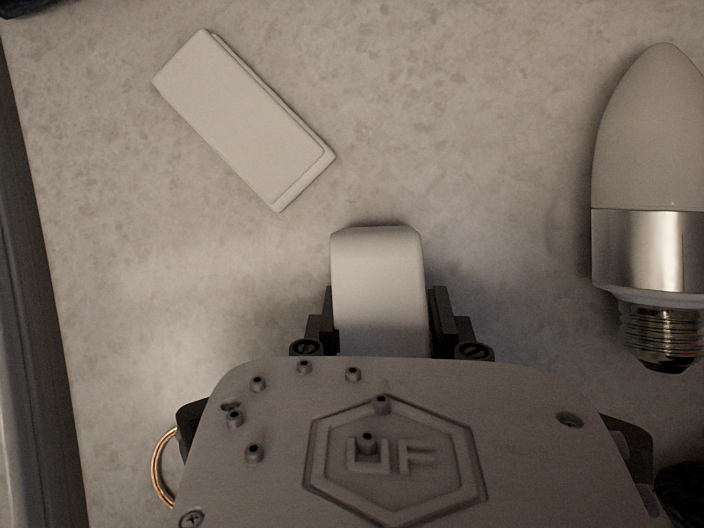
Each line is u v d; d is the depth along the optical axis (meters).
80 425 0.320
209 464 0.147
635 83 0.253
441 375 0.170
